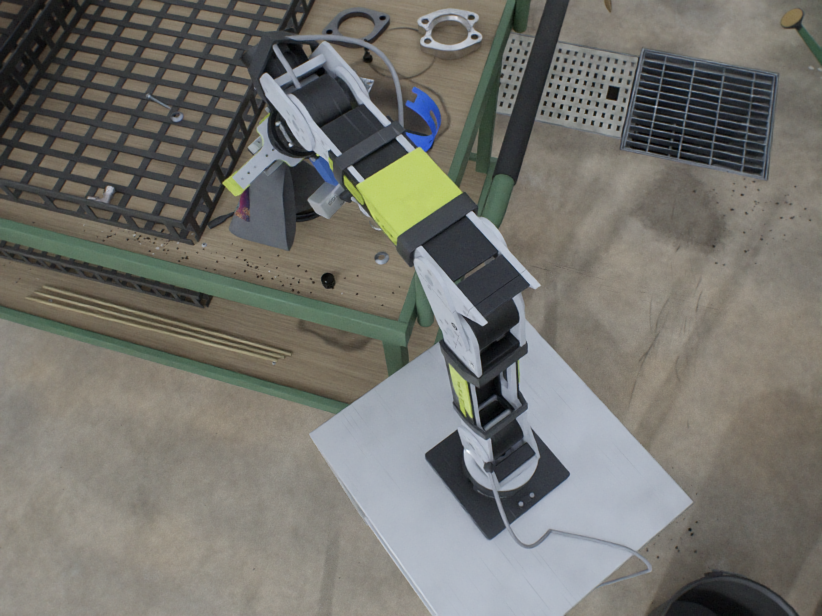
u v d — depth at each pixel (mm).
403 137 634
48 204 1056
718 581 1333
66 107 1165
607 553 918
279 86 680
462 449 967
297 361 1495
